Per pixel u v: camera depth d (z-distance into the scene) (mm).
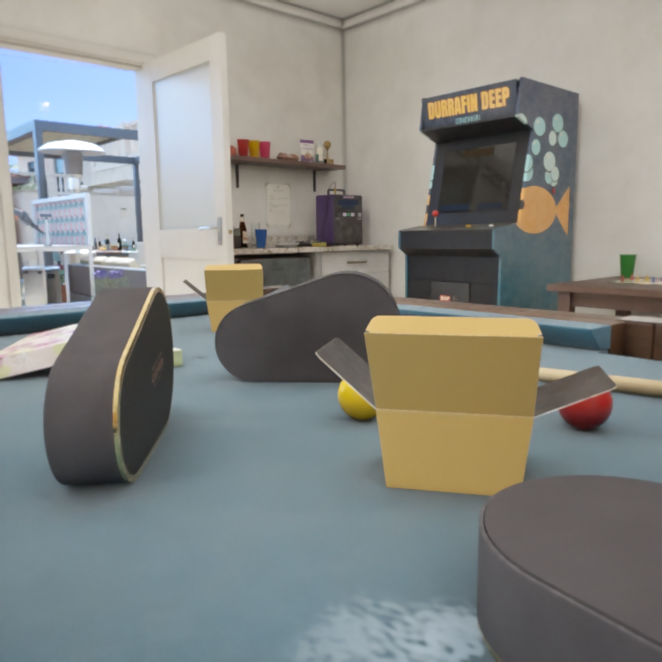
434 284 3437
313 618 305
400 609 312
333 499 443
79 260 8005
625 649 215
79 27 3511
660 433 580
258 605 317
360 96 4752
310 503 437
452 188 3516
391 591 328
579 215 3581
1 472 501
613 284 2834
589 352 974
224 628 298
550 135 3288
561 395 446
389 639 289
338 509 427
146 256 4116
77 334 487
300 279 4104
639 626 215
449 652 280
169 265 3840
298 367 792
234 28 4172
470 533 390
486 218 3332
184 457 530
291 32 4485
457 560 358
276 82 4443
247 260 3810
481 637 290
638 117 3284
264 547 376
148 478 485
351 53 4771
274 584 336
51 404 427
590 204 3526
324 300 777
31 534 395
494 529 286
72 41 3481
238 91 4243
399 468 456
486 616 280
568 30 3509
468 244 3170
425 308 1248
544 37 3618
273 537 388
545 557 261
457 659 274
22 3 3307
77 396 431
